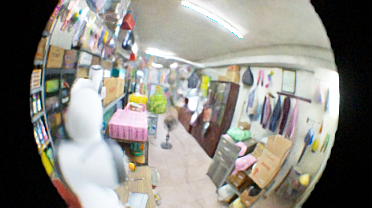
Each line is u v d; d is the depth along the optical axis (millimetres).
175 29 1856
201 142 3055
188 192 1341
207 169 2064
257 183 693
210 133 2720
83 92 156
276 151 634
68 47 678
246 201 683
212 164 1792
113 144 167
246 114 2041
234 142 1505
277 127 1268
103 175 101
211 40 2030
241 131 1555
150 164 1881
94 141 130
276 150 637
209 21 1336
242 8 776
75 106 106
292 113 935
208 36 1880
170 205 994
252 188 718
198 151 2821
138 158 897
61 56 456
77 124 100
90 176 77
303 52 578
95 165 98
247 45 1656
